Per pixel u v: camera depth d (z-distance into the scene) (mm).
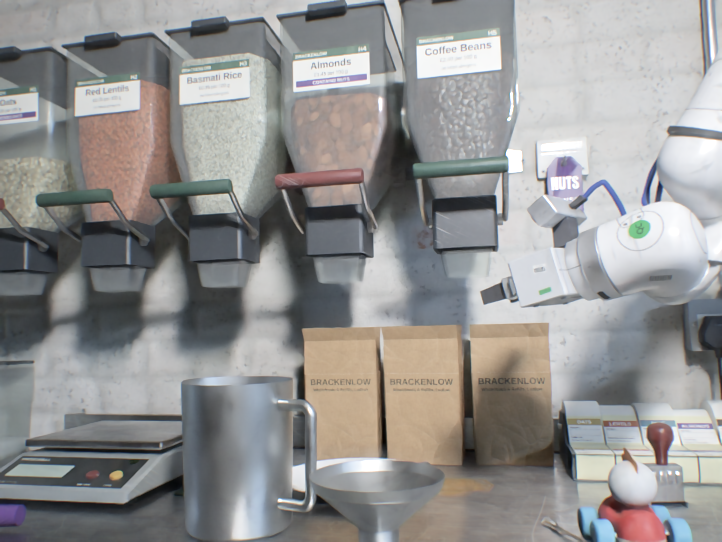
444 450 1033
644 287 621
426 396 1046
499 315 1174
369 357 1080
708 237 640
